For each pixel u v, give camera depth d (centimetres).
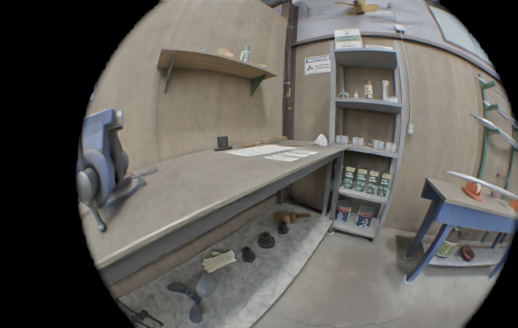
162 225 11.4
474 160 57.3
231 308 42.9
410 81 81.2
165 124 48.5
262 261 80.3
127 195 13.8
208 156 57.0
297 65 135.8
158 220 12.0
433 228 101.3
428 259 52.1
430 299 37.5
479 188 31.0
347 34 69.5
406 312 38.7
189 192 21.5
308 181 176.2
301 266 78.4
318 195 174.3
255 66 70.7
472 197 35.6
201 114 68.4
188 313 28.7
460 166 71.8
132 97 22.7
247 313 42.5
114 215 7.3
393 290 60.9
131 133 29.6
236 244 92.2
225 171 34.8
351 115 126.7
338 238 126.9
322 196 171.7
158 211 13.8
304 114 153.0
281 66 118.4
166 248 14.2
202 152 70.7
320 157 55.0
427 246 71.2
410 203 115.3
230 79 77.6
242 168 37.8
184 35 29.9
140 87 24.9
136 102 26.5
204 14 28.6
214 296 46.8
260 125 118.6
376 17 62.4
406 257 87.1
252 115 107.4
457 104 56.4
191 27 29.5
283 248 93.9
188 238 18.8
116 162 10.5
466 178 40.6
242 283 60.9
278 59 111.1
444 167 85.0
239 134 101.0
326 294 70.0
